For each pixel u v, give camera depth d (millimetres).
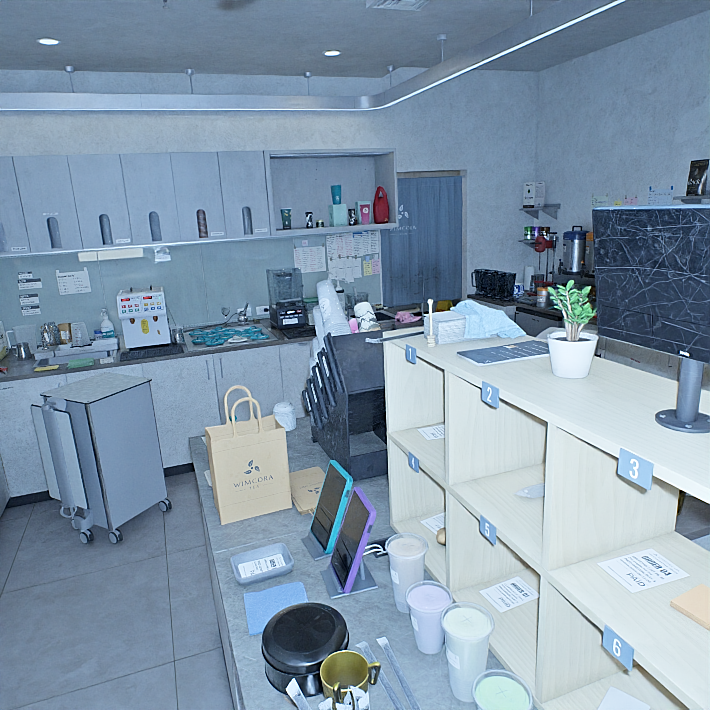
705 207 676
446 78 3545
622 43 4240
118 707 2119
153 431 3374
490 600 1260
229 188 4036
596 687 1024
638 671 1052
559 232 5182
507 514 1095
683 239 714
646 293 793
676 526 1547
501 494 1170
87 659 2360
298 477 1893
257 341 3952
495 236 5391
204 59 3798
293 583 1378
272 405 4059
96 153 4066
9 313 4102
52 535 3310
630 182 4353
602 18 3656
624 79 4270
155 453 3402
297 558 1482
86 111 3983
